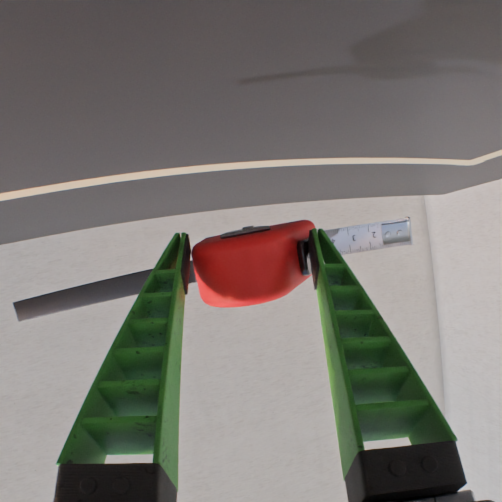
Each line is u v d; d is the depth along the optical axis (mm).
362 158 567
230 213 1076
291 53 246
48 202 488
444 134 478
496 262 1101
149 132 342
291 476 1232
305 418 1229
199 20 192
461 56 268
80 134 308
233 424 1144
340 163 582
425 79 309
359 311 140
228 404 1133
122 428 110
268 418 1183
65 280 933
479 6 204
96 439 115
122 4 166
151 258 1011
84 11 165
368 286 1264
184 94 281
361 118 396
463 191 1149
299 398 1214
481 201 1097
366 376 125
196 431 1105
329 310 140
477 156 612
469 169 716
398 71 290
